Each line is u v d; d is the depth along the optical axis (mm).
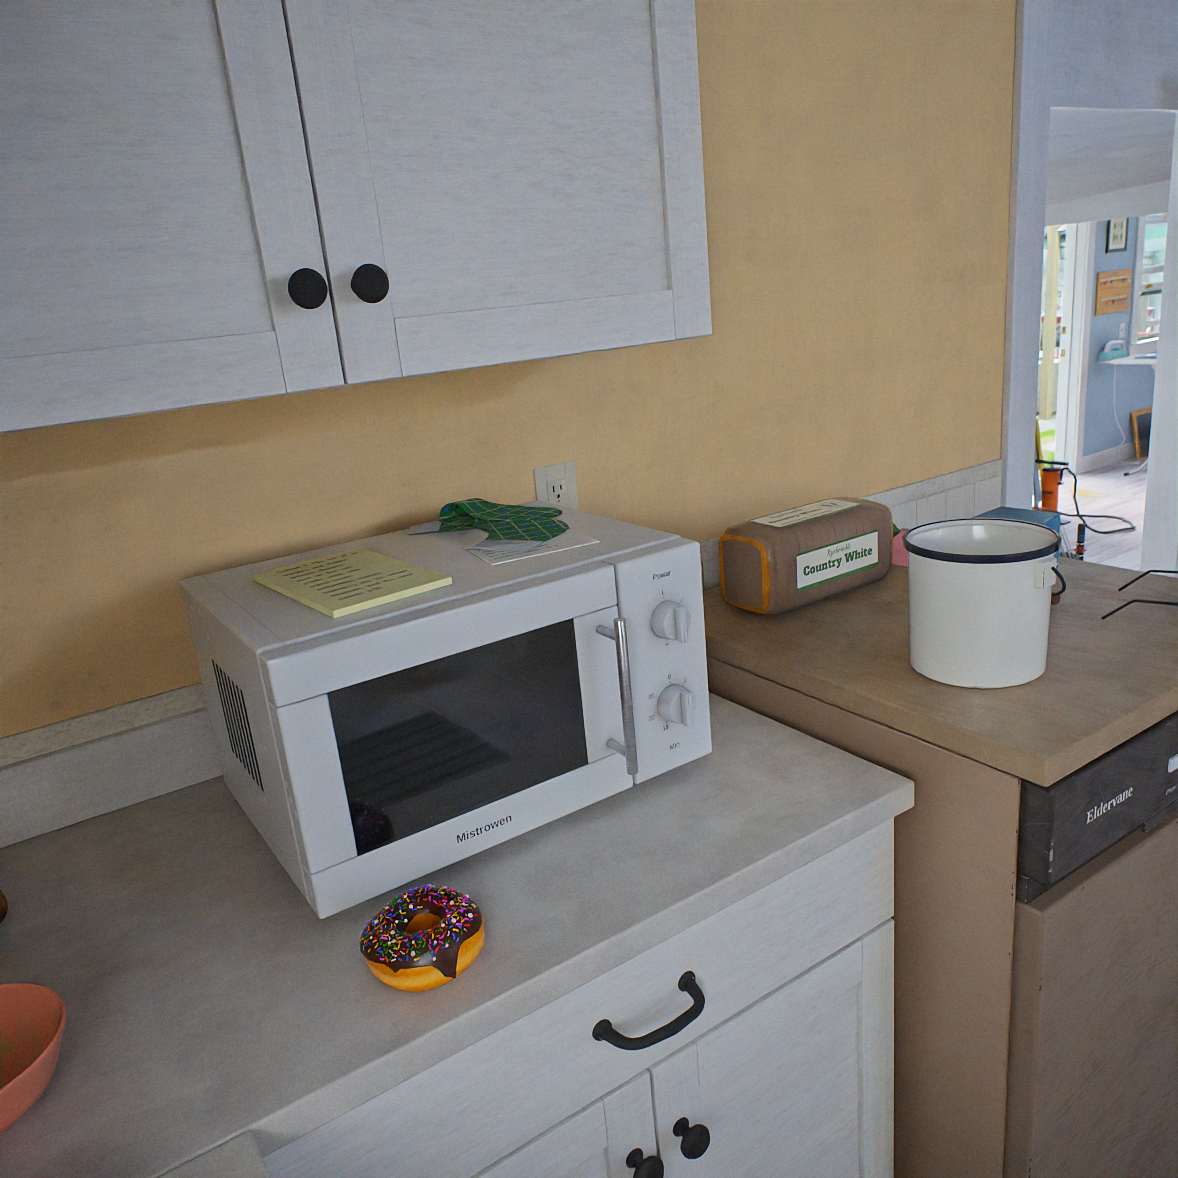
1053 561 1056
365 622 883
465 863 976
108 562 1110
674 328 1104
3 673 1073
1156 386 2604
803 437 1690
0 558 1050
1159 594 1335
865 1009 1123
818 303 1647
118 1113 706
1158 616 1259
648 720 1056
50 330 773
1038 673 1107
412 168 908
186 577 1161
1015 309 1921
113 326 797
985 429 1974
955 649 1096
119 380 800
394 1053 740
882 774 1069
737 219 1515
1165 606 1290
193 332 831
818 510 1444
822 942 1051
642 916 869
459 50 911
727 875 916
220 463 1157
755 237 1542
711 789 1072
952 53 1706
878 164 1660
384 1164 783
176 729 1171
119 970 863
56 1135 692
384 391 1252
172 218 805
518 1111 852
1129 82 2208
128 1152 672
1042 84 1831
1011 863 1001
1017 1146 1101
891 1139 1213
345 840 880
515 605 931
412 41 885
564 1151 894
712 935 949
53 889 999
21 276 755
